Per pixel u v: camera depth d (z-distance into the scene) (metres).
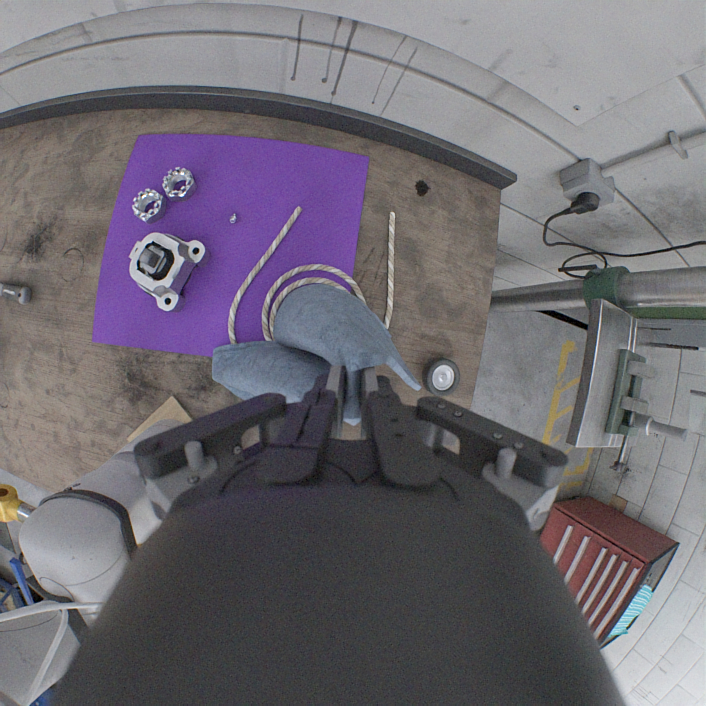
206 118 0.400
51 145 0.322
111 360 0.407
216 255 0.431
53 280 0.365
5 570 0.962
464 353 0.540
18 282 0.342
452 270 0.521
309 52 0.288
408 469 0.063
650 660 0.732
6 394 0.350
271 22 0.231
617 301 0.521
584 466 1.891
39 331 0.366
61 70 0.209
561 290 0.686
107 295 0.394
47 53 0.156
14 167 0.299
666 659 0.631
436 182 0.501
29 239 0.339
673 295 0.388
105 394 0.408
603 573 1.099
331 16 0.222
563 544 1.443
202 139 0.401
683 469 1.148
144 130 0.375
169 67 0.291
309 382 0.222
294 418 0.090
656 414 1.439
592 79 0.197
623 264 0.676
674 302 0.394
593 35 0.137
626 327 0.494
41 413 0.376
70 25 0.122
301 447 0.071
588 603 1.095
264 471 0.061
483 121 0.373
